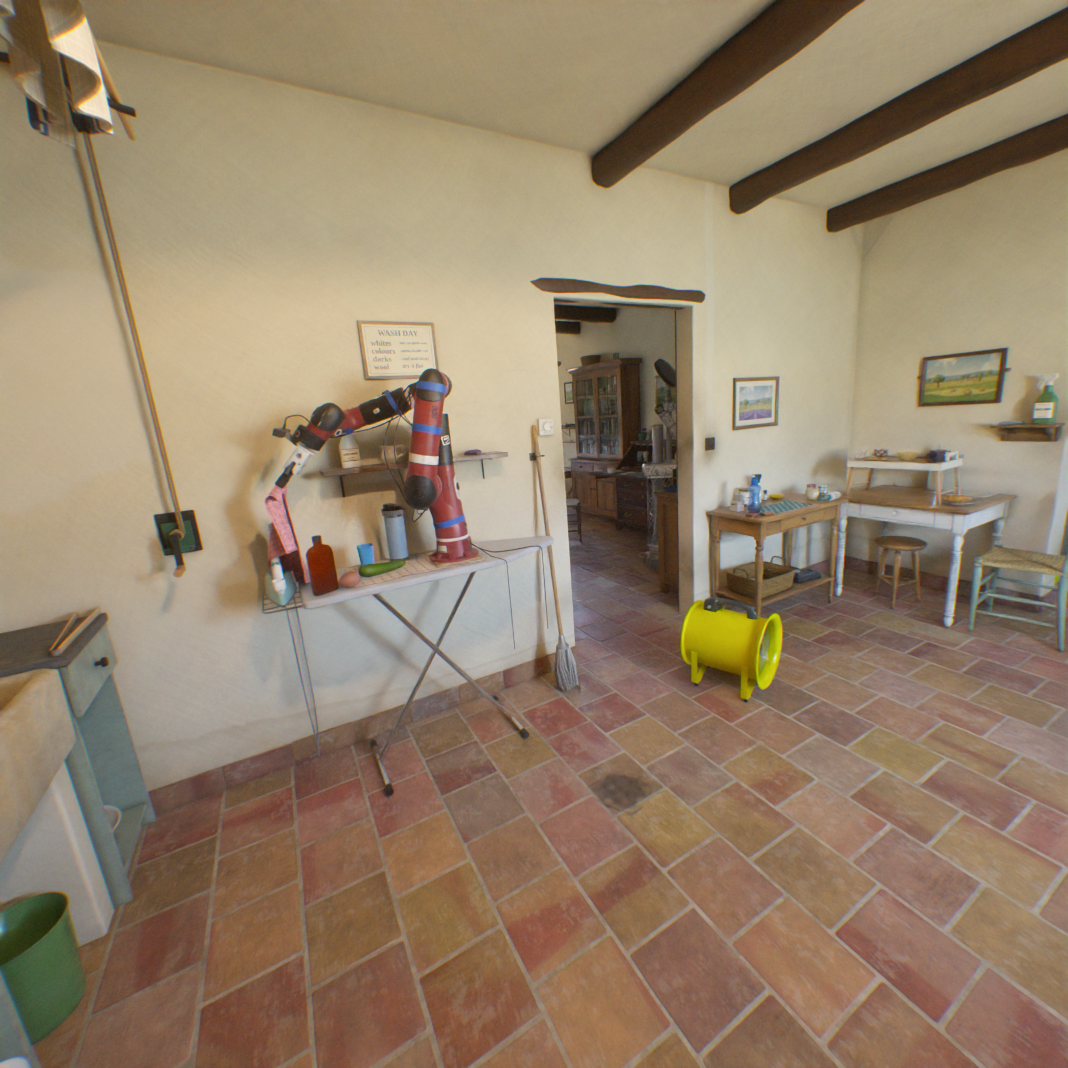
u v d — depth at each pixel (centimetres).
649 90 199.1
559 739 224.6
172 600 188.6
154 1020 126.6
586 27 164.1
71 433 167.0
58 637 150.0
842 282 362.2
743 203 288.9
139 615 184.3
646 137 214.6
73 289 161.7
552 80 189.0
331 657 221.7
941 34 179.2
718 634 245.5
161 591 186.5
